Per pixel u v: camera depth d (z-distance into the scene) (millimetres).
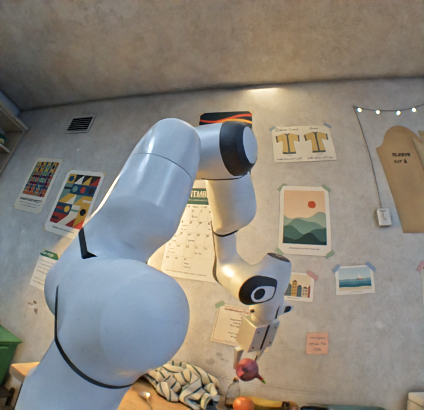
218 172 423
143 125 1542
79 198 1362
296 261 765
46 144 1819
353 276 637
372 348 463
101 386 151
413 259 558
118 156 1457
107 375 151
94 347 152
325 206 837
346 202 807
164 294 179
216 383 561
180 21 1196
